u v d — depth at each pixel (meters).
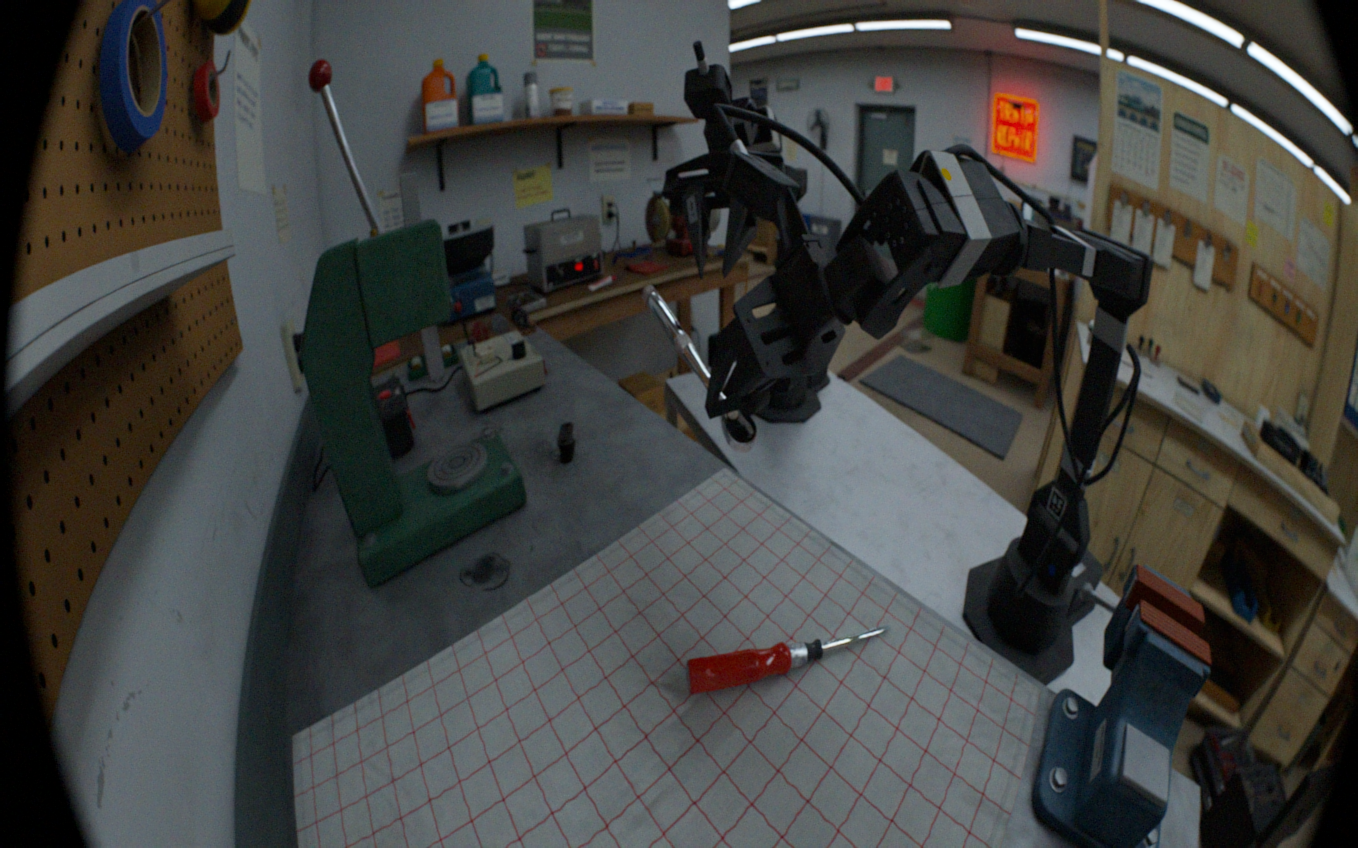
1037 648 0.418
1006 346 3.215
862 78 4.986
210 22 0.142
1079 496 0.377
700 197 0.444
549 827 0.253
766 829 0.258
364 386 0.393
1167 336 1.004
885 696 0.335
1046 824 0.201
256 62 0.378
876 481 0.772
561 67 1.667
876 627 0.389
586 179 1.943
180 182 0.165
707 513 0.550
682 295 1.797
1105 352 0.322
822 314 0.276
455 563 0.468
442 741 0.292
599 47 1.758
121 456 0.081
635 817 0.266
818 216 6.145
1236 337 0.677
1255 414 0.614
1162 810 0.113
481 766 0.282
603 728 0.324
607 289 1.495
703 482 0.603
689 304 2.440
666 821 0.264
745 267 2.033
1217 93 0.991
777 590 0.447
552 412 0.774
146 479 0.111
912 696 0.330
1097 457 1.011
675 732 0.324
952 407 2.758
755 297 0.271
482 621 0.405
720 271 1.919
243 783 0.138
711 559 0.486
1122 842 0.139
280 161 0.600
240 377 0.357
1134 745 0.160
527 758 0.295
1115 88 0.930
